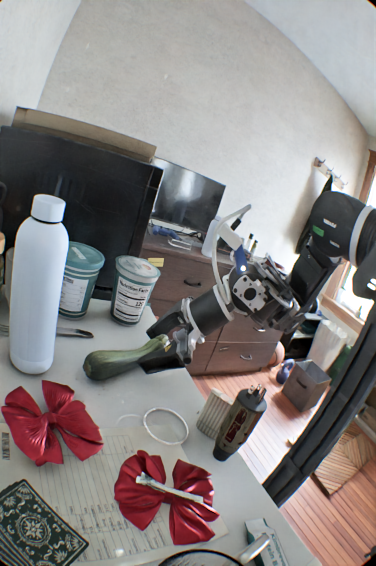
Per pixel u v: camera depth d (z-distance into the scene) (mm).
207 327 418
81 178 527
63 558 139
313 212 450
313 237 459
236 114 1752
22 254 273
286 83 1797
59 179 506
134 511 217
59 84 1202
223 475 304
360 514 1044
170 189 1585
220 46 1479
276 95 1810
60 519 174
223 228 379
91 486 229
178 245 1550
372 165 2458
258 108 1799
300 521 1017
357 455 1539
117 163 549
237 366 2071
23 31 397
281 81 1773
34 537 144
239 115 1764
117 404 357
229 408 339
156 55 1359
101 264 476
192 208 1698
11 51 390
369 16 837
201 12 1312
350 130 2314
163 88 1476
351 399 364
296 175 2210
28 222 277
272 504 273
